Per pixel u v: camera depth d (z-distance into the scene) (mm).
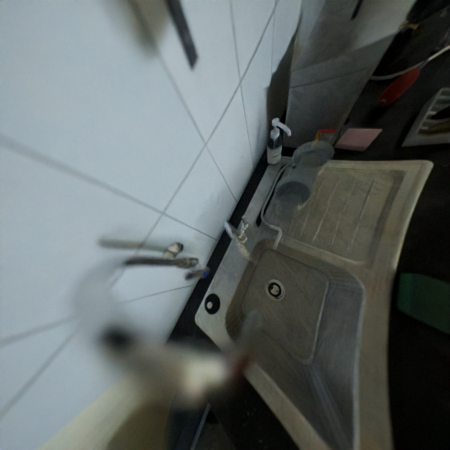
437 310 312
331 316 447
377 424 310
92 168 173
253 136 494
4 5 132
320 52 378
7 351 189
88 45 156
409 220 390
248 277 557
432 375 313
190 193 316
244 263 474
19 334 188
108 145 177
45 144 148
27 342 197
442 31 562
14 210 149
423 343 324
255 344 131
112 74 169
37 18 139
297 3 467
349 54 349
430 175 419
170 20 203
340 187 474
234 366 97
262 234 491
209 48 254
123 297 268
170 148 240
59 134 152
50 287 186
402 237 380
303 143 542
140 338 82
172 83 217
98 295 99
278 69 492
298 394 372
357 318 357
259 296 573
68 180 163
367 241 400
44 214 160
